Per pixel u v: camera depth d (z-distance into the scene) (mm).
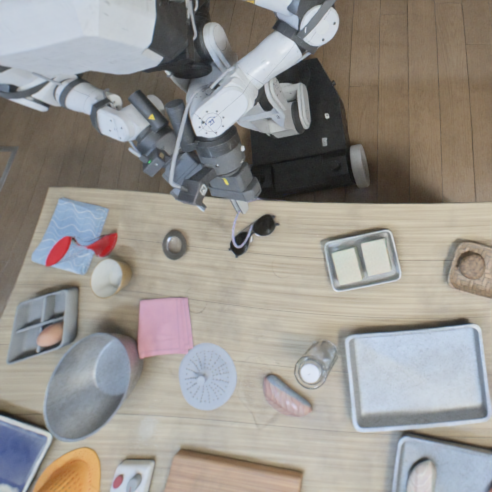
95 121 616
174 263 751
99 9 388
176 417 644
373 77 1797
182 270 745
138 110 642
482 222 744
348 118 1737
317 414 633
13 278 1572
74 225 789
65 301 706
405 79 1781
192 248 761
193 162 695
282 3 546
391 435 613
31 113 1890
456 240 736
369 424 601
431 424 587
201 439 628
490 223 742
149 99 697
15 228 1658
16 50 393
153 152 602
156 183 1692
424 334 674
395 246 734
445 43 1830
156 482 612
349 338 651
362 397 637
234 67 587
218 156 595
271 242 758
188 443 628
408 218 759
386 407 628
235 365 672
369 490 585
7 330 723
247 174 664
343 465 600
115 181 1709
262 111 1101
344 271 694
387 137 1694
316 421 628
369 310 700
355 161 1465
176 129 558
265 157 1527
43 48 400
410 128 1700
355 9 1934
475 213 752
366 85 1785
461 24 1860
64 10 370
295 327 695
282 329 694
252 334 693
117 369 676
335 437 617
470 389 630
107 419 603
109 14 404
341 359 668
